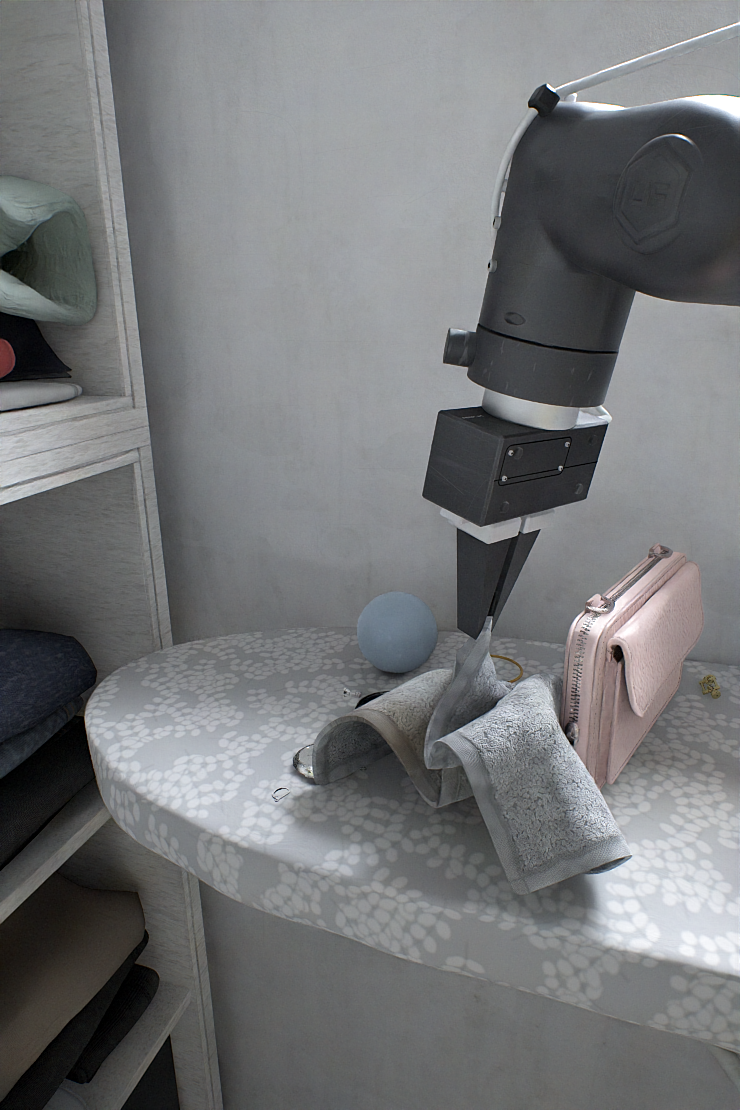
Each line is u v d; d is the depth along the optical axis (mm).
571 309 361
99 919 847
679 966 377
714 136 271
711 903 410
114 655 830
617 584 524
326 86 669
